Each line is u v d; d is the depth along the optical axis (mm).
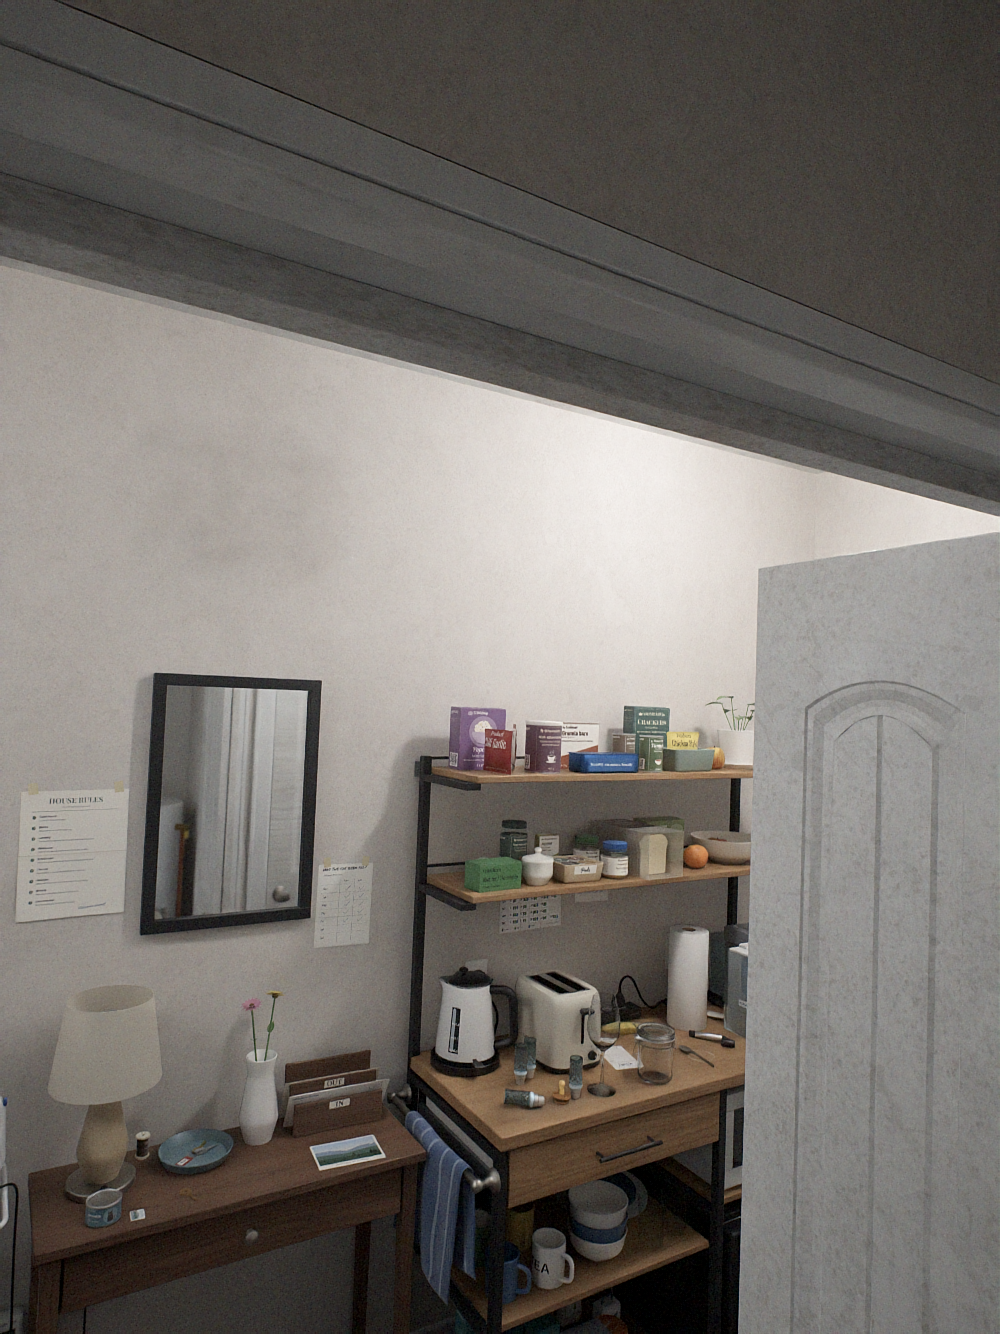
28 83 271
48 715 1839
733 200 434
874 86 495
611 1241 2047
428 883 2234
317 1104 1995
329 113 321
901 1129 831
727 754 2648
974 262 546
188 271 372
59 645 1852
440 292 422
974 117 548
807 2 465
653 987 2711
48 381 1848
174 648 1975
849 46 484
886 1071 849
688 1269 2284
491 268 375
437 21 347
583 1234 2052
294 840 2105
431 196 343
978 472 688
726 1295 2167
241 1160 1868
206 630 2012
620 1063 2215
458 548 2366
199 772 1990
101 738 1892
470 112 354
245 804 2044
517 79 366
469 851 2372
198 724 1989
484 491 2412
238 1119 2036
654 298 406
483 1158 1945
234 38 304
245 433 2066
